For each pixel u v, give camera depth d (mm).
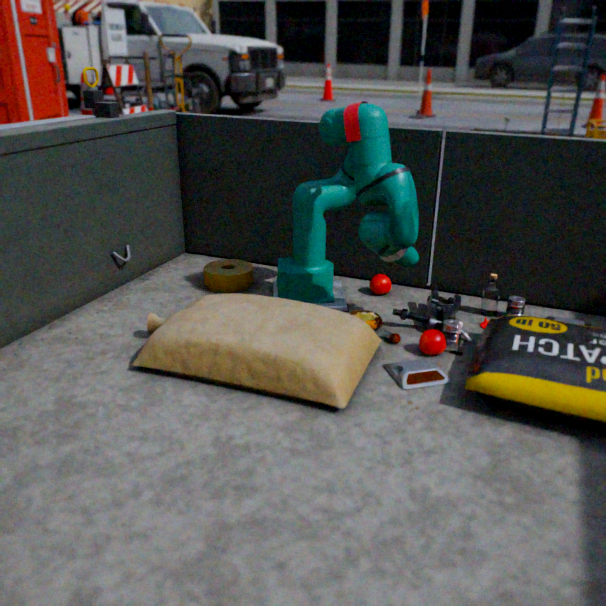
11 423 982
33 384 1096
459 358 1224
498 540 767
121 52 6183
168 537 760
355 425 997
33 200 1239
